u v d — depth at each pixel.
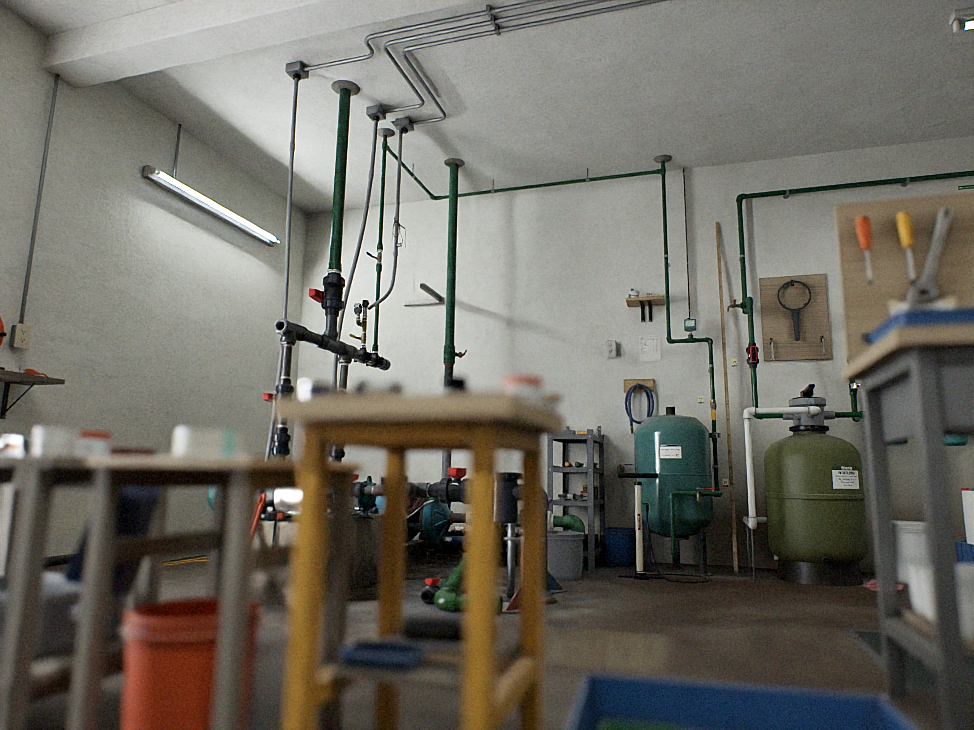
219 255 4.458
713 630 2.346
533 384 1.192
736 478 4.170
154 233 3.916
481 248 4.989
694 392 4.338
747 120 3.972
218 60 3.472
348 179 4.862
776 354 4.207
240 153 4.487
